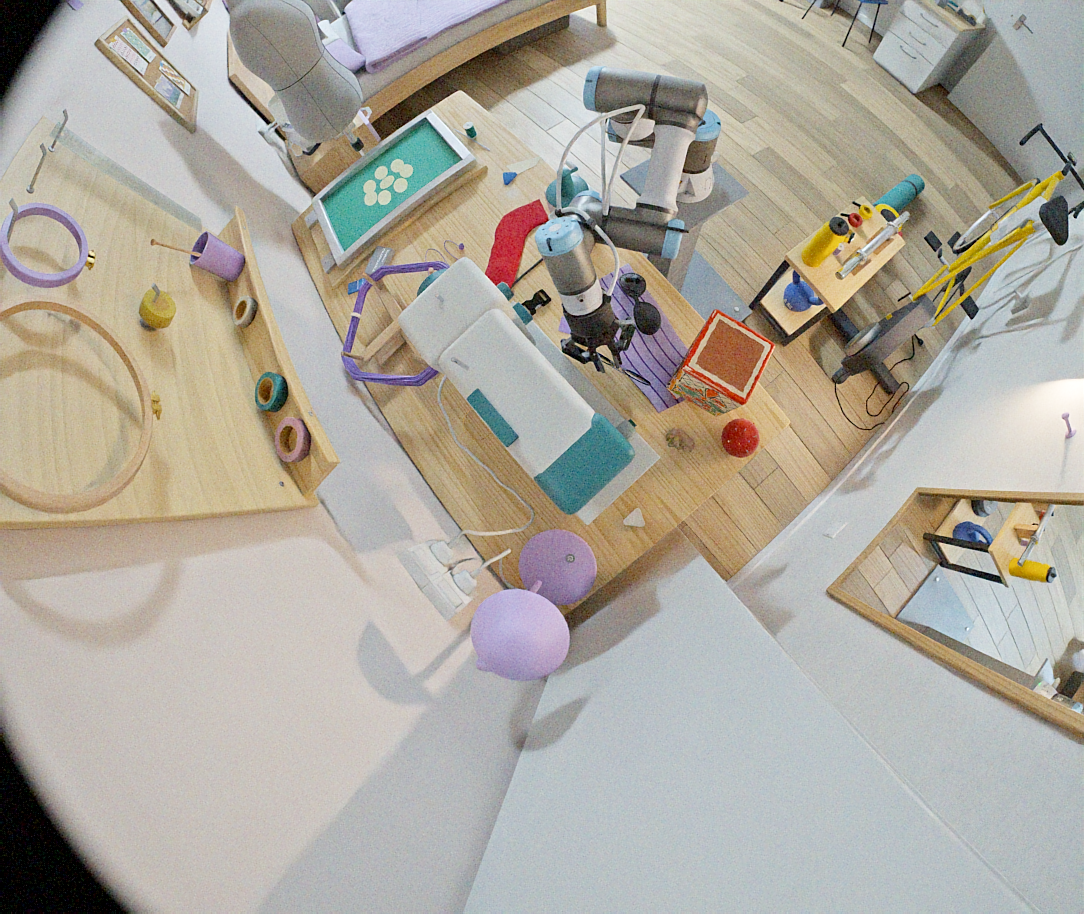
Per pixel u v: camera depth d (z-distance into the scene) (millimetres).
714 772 188
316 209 764
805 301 1393
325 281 784
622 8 1823
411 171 798
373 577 413
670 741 246
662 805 182
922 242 1653
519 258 791
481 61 1732
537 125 1663
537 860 170
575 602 723
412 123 797
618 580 844
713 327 551
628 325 659
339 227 778
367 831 147
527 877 153
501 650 319
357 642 312
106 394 133
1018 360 939
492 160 827
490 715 397
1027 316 1050
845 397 1543
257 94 851
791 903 74
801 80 1768
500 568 717
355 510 472
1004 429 795
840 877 75
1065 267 953
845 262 1121
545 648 339
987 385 1026
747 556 1463
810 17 1894
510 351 469
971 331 1453
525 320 631
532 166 825
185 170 347
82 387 105
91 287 121
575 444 459
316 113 663
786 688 222
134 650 86
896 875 60
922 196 1694
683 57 1756
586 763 276
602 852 159
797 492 1495
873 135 1734
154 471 169
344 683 257
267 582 254
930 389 1413
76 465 86
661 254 556
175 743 73
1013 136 1603
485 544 731
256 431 336
